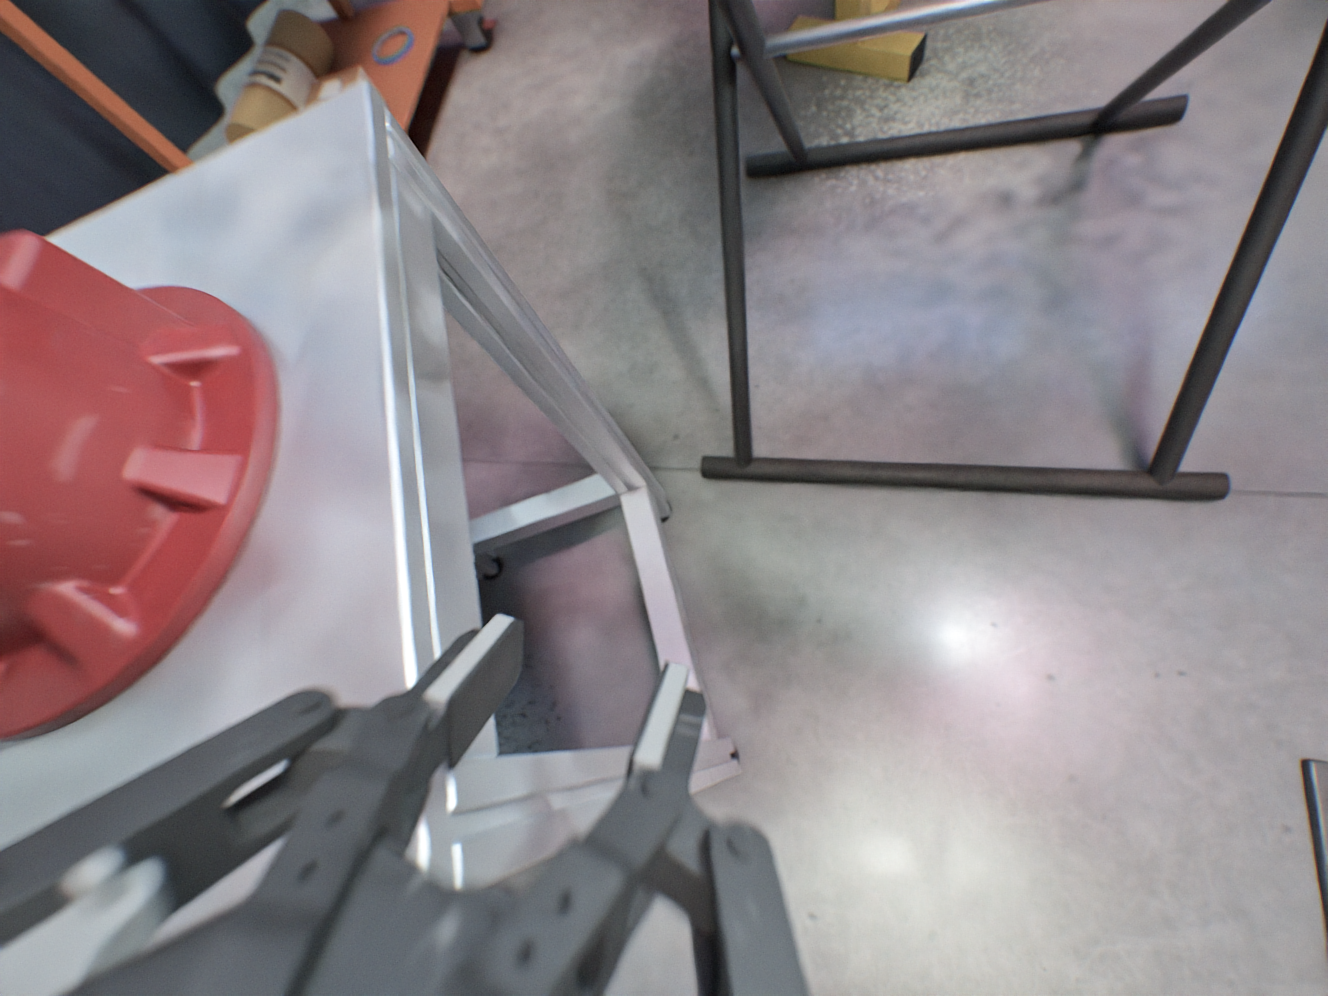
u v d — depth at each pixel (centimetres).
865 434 83.9
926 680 71.9
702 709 14.9
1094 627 68.8
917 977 63.3
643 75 120.9
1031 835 64.4
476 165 126.7
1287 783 60.3
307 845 9.5
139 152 122.9
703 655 80.4
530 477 97.4
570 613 87.7
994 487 74.7
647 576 71.3
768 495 85.0
